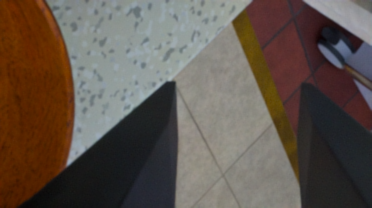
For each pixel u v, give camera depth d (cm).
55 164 22.8
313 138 9.9
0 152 23.7
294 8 146.1
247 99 148.2
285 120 158.5
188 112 138.9
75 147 29.5
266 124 155.3
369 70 146.8
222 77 140.9
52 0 26.1
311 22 151.2
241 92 146.2
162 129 9.5
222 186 154.3
